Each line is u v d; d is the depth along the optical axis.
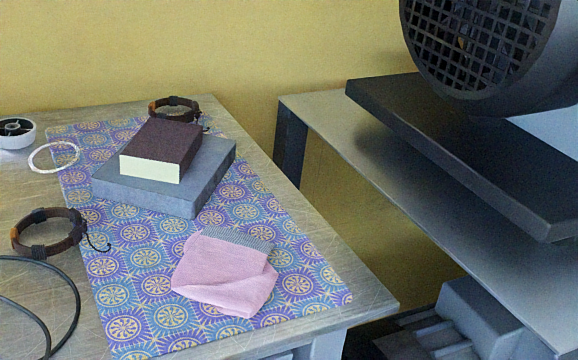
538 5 0.596
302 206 0.687
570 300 0.586
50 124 0.806
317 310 0.542
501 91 0.616
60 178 0.692
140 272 0.566
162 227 0.629
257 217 0.658
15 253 0.578
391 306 0.559
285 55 0.987
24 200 0.653
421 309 1.119
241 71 0.967
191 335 0.505
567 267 0.630
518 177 0.664
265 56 0.972
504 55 0.606
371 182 0.749
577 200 0.633
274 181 0.729
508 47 0.634
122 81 0.889
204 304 0.537
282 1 0.933
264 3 0.922
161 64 0.901
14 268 0.560
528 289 0.595
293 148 0.966
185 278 0.560
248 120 1.023
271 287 0.552
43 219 0.619
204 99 0.914
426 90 0.860
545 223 0.592
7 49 0.796
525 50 0.581
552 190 0.646
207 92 0.960
